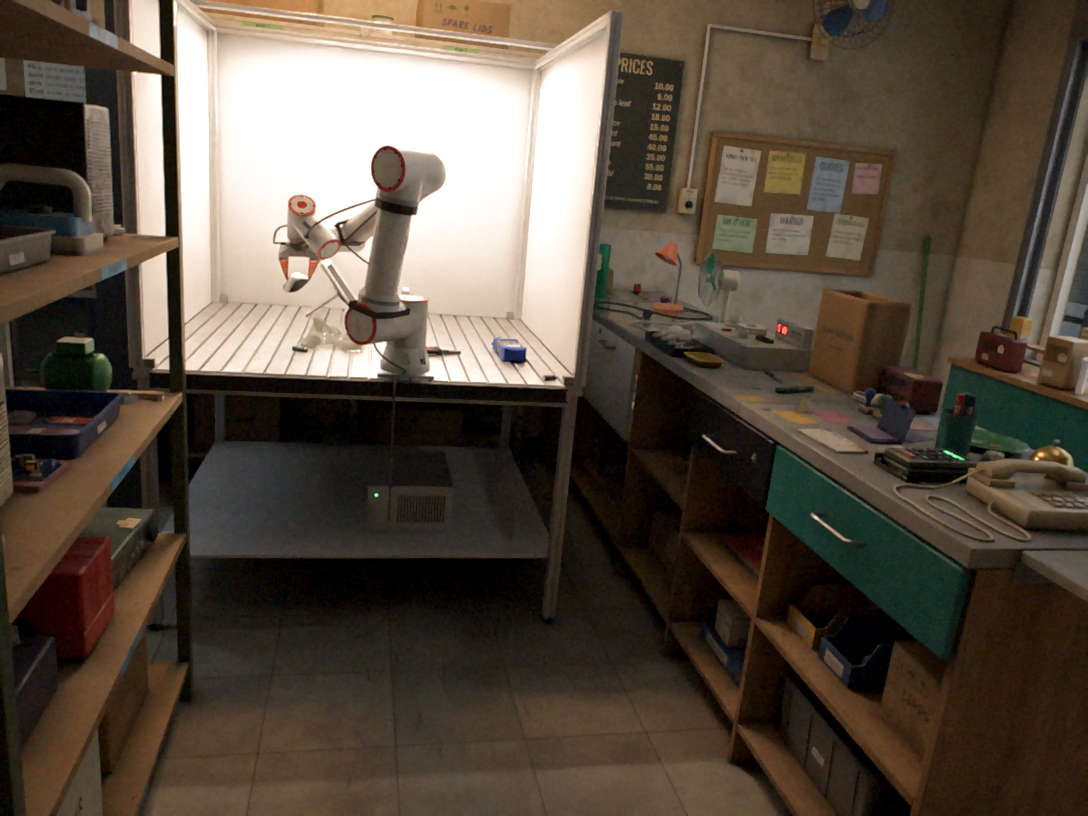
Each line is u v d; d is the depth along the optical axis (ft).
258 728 6.949
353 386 7.778
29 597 3.520
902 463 5.336
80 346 5.826
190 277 9.743
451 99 10.996
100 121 5.222
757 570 7.359
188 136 9.386
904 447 6.027
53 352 5.847
